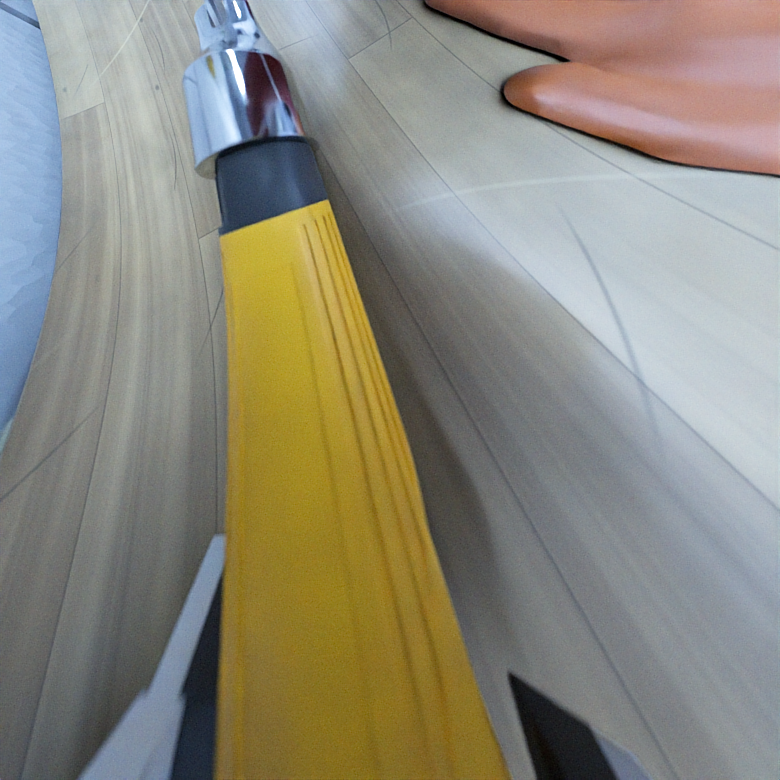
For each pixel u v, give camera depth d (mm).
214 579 52
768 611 56
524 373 64
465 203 76
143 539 76
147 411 84
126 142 130
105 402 88
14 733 75
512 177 76
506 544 60
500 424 63
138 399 86
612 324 64
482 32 94
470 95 87
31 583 81
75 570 79
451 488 63
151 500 78
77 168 131
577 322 65
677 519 58
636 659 57
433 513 63
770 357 61
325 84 108
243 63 54
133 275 101
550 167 75
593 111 74
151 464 80
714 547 57
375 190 85
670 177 70
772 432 59
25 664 77
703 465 59
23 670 77
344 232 83
